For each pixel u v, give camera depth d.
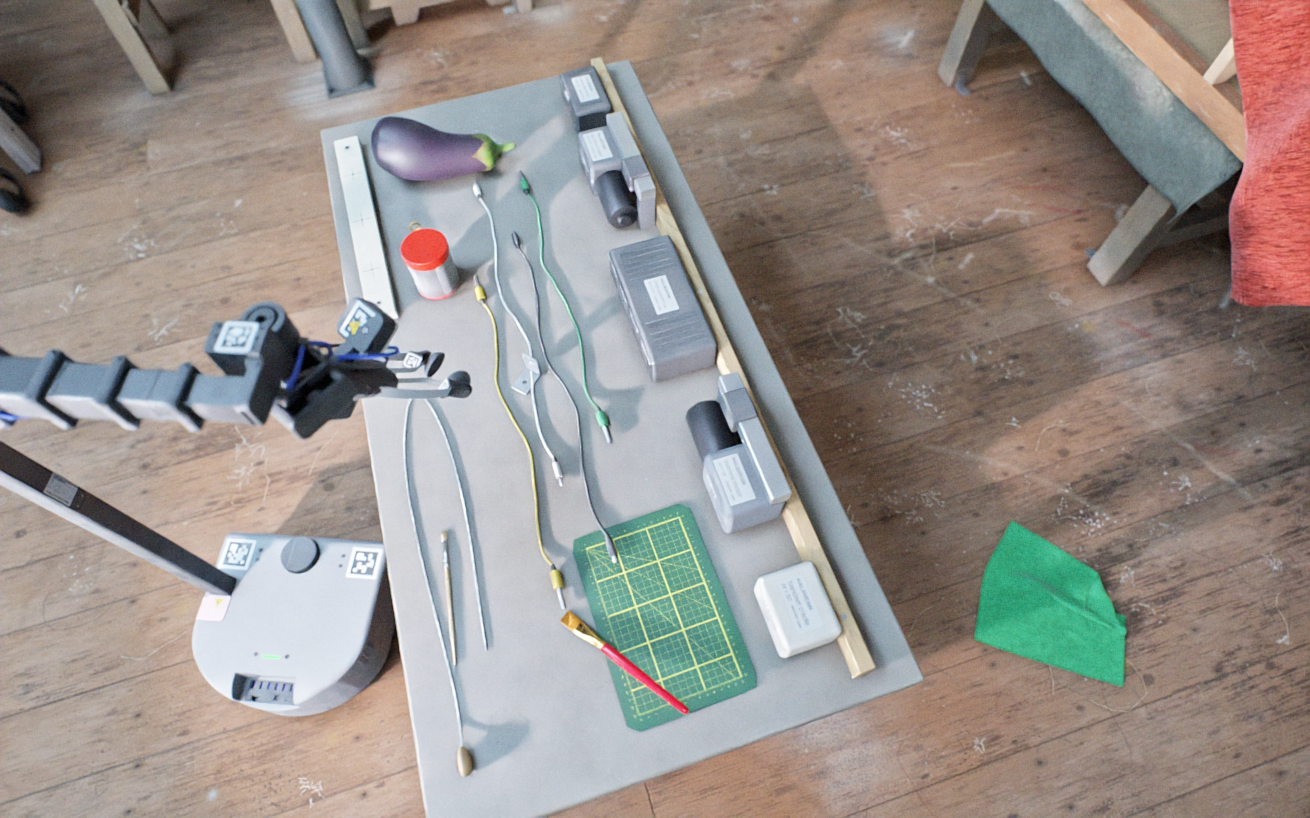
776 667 0.972
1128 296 1.923
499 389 1.182
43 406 0.651
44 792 1.436
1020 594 1.564
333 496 1.715
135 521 1.180
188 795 1.426
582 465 1.113
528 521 1.077
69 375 0.661
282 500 1.713
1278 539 1.608
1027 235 2.029
